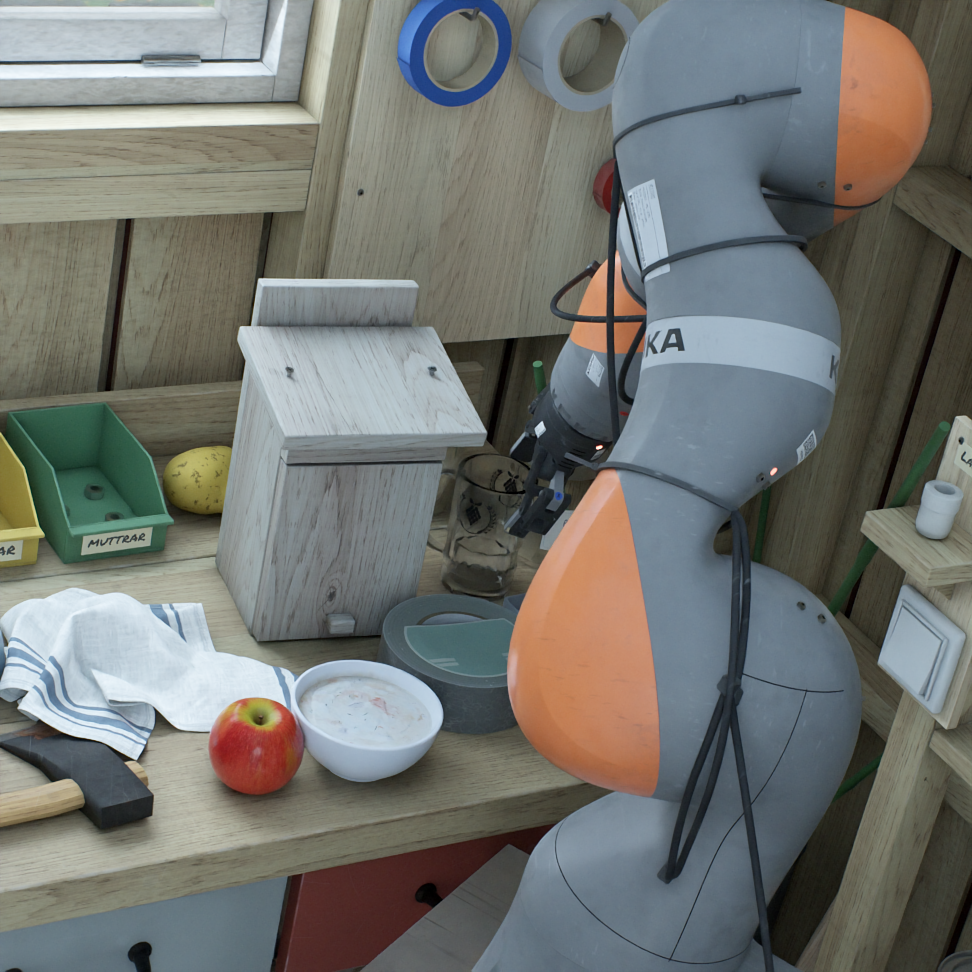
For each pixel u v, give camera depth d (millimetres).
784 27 1662
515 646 1633
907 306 2846
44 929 1927
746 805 1558
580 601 1599
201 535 2343
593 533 1617
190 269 2474
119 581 2246
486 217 2517
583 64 2476
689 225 1649
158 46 2338
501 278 2569
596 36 2466
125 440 2347
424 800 2043
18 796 1912
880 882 2183
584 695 1588
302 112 2389
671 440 1622
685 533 1605
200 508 2353
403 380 2149
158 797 1979
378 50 2348
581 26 2451
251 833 1961
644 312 2016
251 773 1971
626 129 1679
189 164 2327
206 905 2003
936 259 2795
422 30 2303
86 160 2271
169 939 2002
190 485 2335
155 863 1909
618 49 2419
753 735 1585
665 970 1680
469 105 2434
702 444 1616
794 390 1631
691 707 1576
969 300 2754
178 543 2323
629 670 1580
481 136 2461
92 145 2266
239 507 2228
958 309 2771
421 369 2169
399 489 2162
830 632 1624
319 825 1987
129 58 2330
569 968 1697
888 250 2784
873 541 2008
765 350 1626
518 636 1632
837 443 2912
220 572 2288
